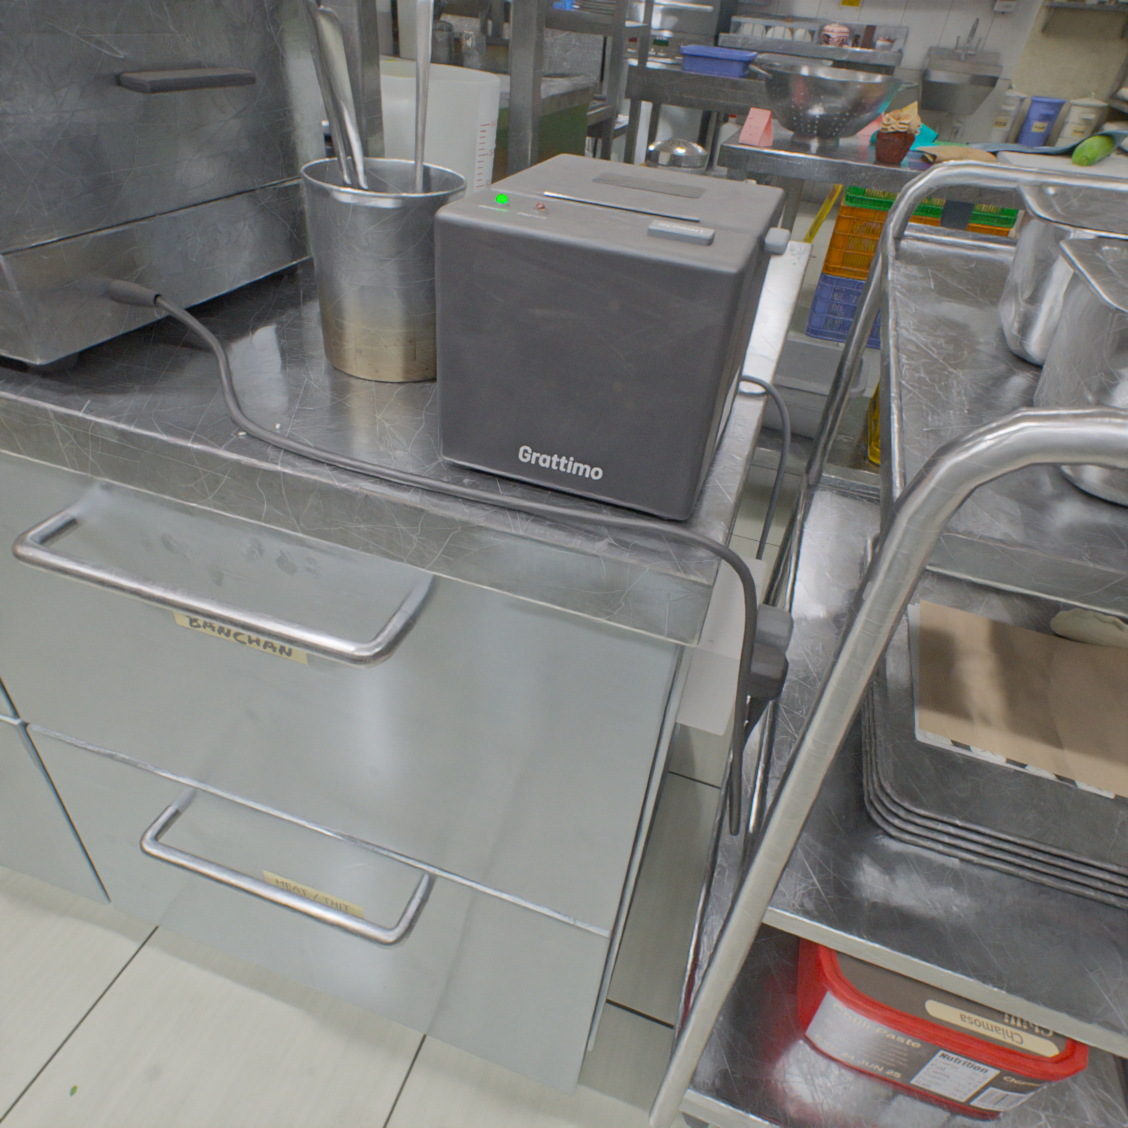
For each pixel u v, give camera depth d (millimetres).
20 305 437
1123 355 373
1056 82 7194
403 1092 931
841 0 4790
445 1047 972
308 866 728
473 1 3254
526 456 420
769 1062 791
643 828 624
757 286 442
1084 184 808
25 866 953
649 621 405
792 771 468
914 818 584
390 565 471
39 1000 980
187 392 489
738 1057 792
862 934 545
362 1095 926
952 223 1908
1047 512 406
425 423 487
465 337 391
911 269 777
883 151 1497
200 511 498
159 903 891
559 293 363
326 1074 939
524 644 473
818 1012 777
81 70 437
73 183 448
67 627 624
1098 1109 792
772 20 4734
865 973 745
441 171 530
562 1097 942
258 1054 950
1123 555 379
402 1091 933
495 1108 927
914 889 593
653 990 1049
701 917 891
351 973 835
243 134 561
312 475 426
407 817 627
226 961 1031
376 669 532
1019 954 561
